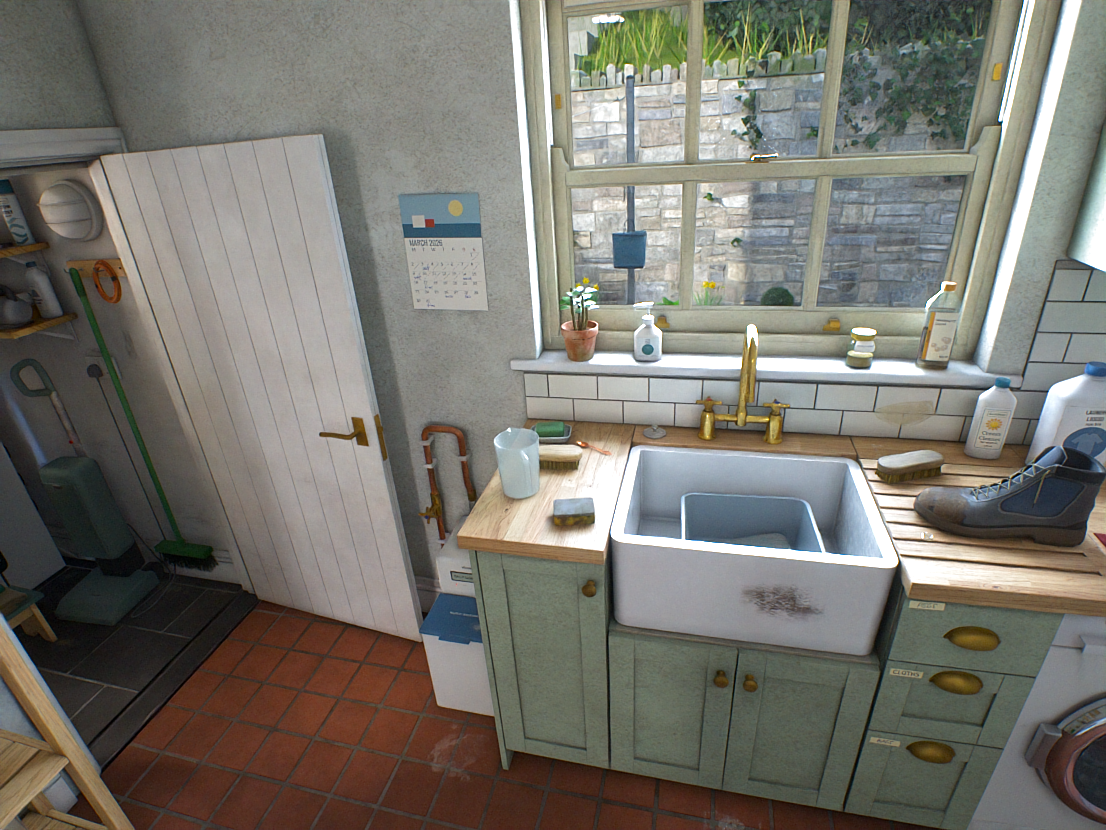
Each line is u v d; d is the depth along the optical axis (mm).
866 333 1533
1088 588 1074
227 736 1918
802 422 1661
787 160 1537
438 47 1468
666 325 1752
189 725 1962
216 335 1889
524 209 1596
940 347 1497
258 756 1848
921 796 1414
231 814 1684
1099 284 1338
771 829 1564
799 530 1563
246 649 2257
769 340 1677
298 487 2078
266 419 1981
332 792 1732
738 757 1494
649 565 1322
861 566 1192
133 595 2497
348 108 1588
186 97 1684
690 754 1545
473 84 1487
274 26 1539
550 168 1625
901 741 1341
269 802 1712
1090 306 1362
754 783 1525
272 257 1673
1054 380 1451
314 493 2061
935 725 1296
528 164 1599
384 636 2279
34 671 1617
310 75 1573
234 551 2445
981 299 1495
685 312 1724
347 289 1644
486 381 1862
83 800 1739
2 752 1374
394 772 1779
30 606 2262
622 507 1428
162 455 2385
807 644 1317
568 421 1843
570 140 1649
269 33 1550
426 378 1911
